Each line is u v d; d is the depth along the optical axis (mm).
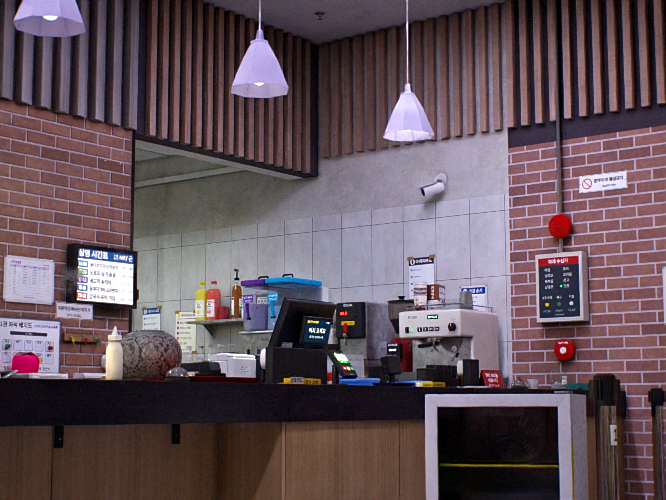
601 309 7019
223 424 4721
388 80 8117
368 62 8184
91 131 6813
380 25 8068
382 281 7982
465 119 7715
